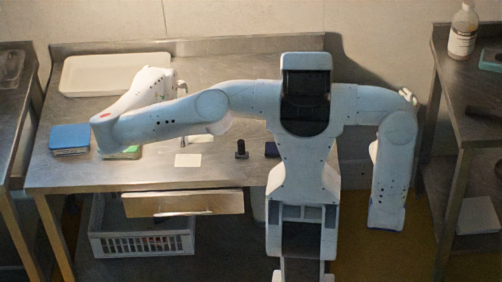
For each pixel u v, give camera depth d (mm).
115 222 3203
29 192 2530
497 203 3166
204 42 2898
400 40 3001
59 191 2529
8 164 2561
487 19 2936
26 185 2519
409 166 1910
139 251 3073
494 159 3335
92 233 2968
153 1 2843
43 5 2842
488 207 3124
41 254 3117
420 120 3316
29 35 2939
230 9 2878
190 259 3075
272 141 2618
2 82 2787
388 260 3305
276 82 1904
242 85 1905
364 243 3371
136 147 2546
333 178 2076
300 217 2112
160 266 3057
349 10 2893
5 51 2872
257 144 2611
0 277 3044
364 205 3519
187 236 3005
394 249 3343
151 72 2185
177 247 3054
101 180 2522
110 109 1965
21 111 2737
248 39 2893
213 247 3113
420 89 3187
